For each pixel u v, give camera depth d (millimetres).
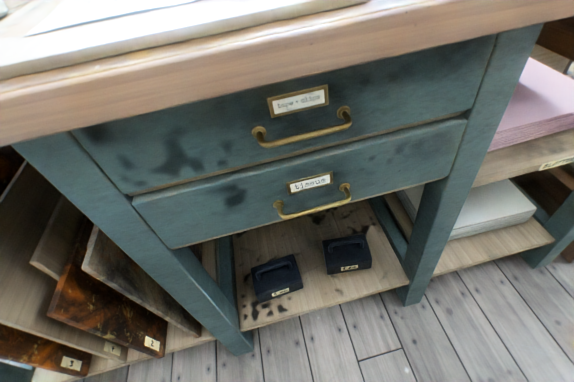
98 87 249
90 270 499
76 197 367
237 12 270
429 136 434
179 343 796
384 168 461
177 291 573
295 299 839
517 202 888
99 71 249
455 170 506
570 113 610
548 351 826
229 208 444
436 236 660
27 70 257
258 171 409
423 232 672
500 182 947
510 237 889
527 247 861
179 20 275
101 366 780
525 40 357
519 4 283
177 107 316
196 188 402
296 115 357
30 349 652
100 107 261
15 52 269
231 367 895
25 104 246
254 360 900
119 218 408
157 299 656
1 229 572
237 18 266
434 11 269
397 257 919
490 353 839
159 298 665
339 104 360
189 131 339
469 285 974
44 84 246
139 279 616
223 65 260
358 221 995
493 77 385
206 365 907
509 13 287
